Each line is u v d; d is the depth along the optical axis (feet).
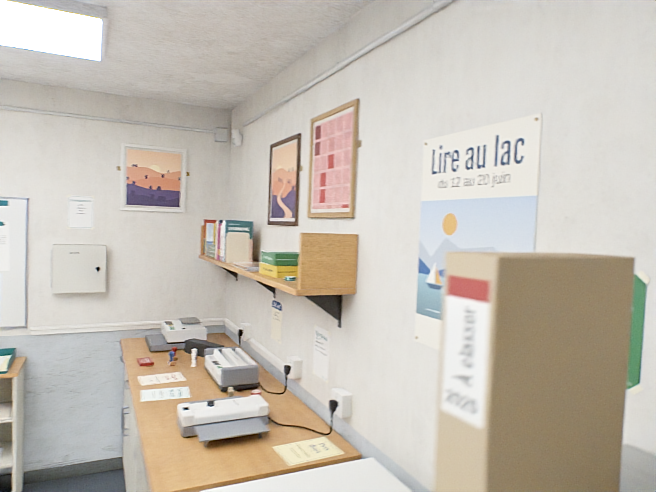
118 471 10.637
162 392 7.323
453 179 4.310
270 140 8.858
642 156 2.829
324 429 6.218
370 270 5.592
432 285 4.553
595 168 3.095
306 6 5.844
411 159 4.901
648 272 2.788
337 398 5.959
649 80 2.799
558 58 3.355
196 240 11.225
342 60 6.311
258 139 9.512
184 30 6.721
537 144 3.495
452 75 4.355
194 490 4.761
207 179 11.256
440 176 4.472
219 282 11.511
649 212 2.788
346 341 6.092
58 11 5.949
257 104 9.607
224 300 11.586
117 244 10.505
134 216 10.622
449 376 1.859
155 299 10.907
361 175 5.815
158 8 6.050
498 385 1.702
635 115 2.869
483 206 3.972
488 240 3.916
